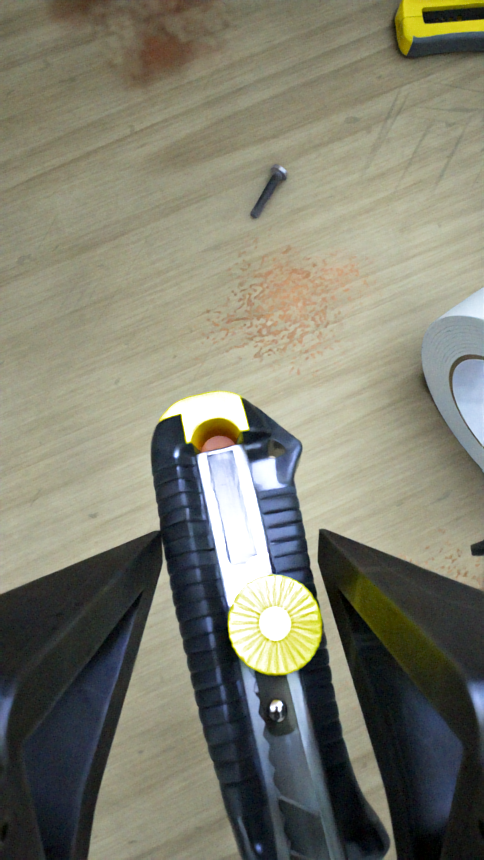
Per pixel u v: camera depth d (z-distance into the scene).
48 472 0.317
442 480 0.323
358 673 0.112
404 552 0.317
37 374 0.323
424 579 0.100
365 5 0.356
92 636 0.093
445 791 0.091
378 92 0.349
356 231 0.338
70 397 0.322
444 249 0.339
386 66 0.351
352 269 0.336
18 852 0.069
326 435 0.324
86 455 0.319
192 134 0.343
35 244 0.332
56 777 0.093
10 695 0.066
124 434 0.321
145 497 0.317
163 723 0.303
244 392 0.325
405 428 0.325
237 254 0.335
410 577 0.102
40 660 0.073
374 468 0.322
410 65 0.352
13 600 0.091
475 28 0.340
